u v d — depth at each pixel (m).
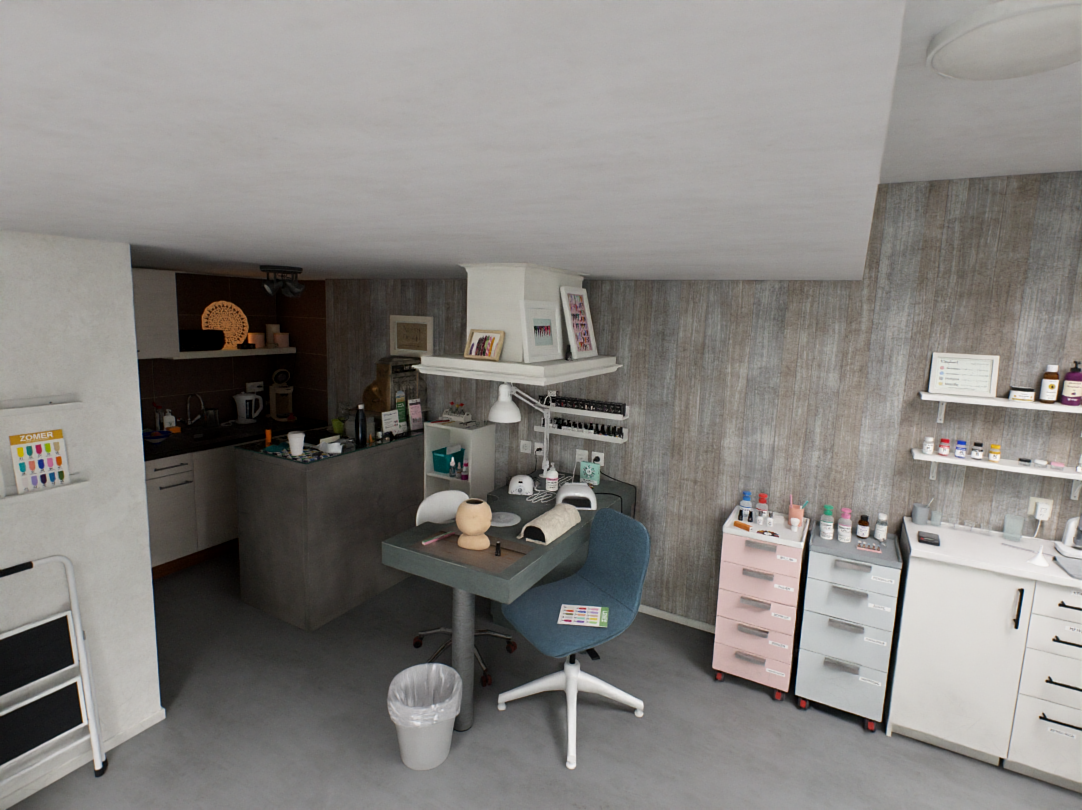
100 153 0.831
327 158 0.815
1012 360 2.521
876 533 2.711
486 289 2.575
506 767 2.280
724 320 3.097
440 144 0.726
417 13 0.405
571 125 0.635
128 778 2.165
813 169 0.783
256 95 0.576
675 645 3.167
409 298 4.152
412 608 3.460
